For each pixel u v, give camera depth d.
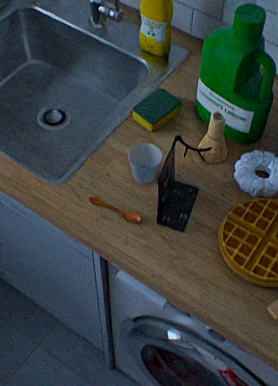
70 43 1.472
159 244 1.061
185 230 1.080
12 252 1.600
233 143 1.210
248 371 1.217
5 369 1.826
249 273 0.986
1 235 1.551
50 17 1.453
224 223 1.045
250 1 1.239
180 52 1.372
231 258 1.003
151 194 1.128
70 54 1.501
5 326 1.911
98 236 1.069
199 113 1.234
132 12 1.462
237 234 1.034
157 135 1.219
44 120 1.465
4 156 1.177
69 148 1.413
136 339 1.346
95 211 1.102
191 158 1.184
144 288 1.170
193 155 1.188
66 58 1.522
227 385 1.188
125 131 1.224
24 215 1.308
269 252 1.014
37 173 1.148
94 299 1.421
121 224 1.085
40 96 1.516
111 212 1.101
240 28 1.016
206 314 0.982
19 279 1.755
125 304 1.364
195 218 1.097
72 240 1.234
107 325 1.529
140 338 1.324
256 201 1.076
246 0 1.244
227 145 1.206
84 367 1.835
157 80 1.312
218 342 1.183
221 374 1.182
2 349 1.865
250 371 1.209
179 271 1.029
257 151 1.160
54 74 1.566
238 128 1.170
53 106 1.494
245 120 1.143
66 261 1.376
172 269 1.031
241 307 0.990
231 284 1.016
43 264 1.503
